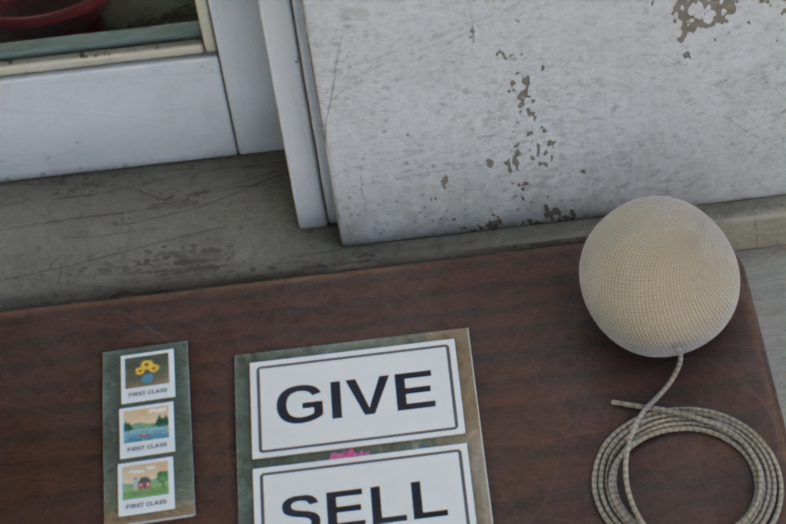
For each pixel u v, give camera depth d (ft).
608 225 3.121
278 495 2.983
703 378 3.151
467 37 3.200
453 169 3.399
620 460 3.032
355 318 3.245
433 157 3.372
